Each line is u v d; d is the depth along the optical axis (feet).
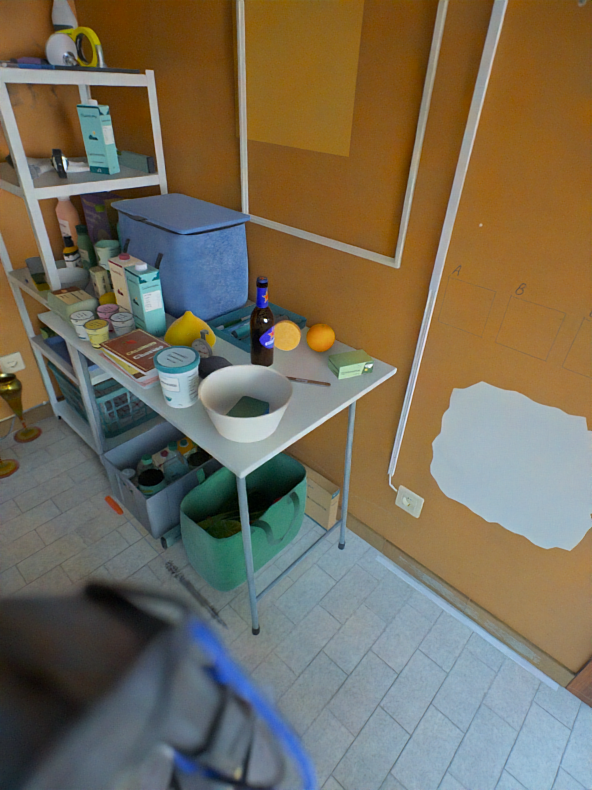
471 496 3.933
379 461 4.567
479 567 4.213
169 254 3.896
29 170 4.292
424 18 2.696
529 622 4.065
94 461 6.095
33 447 6.260
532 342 3.036
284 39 3.382
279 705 3.838
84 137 4.542
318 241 3.885
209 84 4.076
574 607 3.668
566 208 2.594
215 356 3.610
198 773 1.119
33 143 5.217
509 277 2.967
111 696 0.502
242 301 4.478
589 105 2.342
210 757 1.021
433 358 3.626
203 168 4.592
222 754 1.087
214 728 1.076
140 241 4.123
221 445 2.921
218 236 3.914
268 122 3.796
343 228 3.712
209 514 4.947
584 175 2.475
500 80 2.562
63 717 0.474
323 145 3.522
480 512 3.937
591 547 3.349
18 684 0.493
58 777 0.437
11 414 6.391
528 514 3.608
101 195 5.400
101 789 0.527
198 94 4.220
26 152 5.205
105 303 4.283
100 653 0.567
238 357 3.834
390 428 4.272
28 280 5.291
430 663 4.174
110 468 5.184
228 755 1.105
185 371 3.024
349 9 2.971
